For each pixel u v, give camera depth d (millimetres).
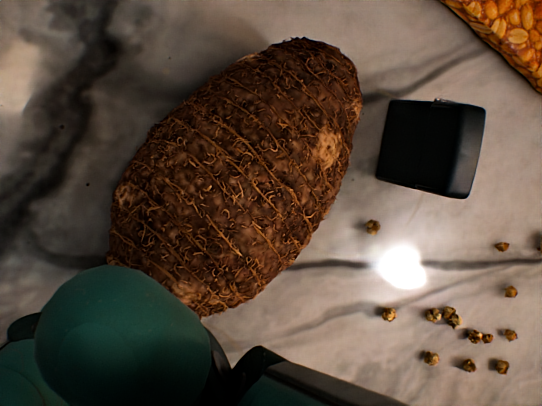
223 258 270
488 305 401
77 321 110
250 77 284
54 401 157
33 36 300
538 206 402
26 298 315
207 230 267
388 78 358
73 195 315
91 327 109
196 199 267
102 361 108
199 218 267
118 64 313
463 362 401
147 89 319
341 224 362
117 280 114
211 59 326
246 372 133
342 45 347
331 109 283
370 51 352
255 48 333
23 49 299
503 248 390
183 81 324
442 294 390
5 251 309
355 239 366
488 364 408
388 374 386
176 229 268
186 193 268
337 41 346
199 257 269
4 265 310
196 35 322
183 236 268
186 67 323
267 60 288
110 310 110
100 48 309
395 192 370
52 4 300
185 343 118
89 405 112
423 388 395
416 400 395
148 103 320
